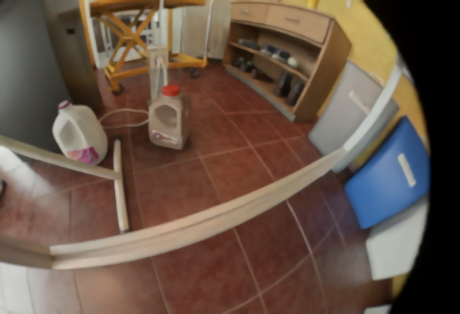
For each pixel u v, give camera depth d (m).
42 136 0.430
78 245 0.154
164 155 0.528
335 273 0.250
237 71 1.027
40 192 0.409
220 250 0.351
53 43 0.199
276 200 0.205
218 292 0.285
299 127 0.727
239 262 0.330
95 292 0.260
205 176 0.484
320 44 0.310
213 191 0.453
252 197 0.207
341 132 0.424
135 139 0.572
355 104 0.286
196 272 0.317
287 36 0.522
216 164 0.514
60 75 0.288
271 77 0.982
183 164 0.508
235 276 0.308
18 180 0.426
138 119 0.652
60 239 0.328
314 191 0.460
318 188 0.470
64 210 0.384
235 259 0.335
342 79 0.301
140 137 0.580
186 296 0.280
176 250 0.350
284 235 0.367
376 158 0.238
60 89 0.326
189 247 0.355
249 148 0.571
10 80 0.182
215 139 0.589
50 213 0.370
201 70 1.149
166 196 0.438
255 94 0.919
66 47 0.276
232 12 0.664
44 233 0.326
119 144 0.523
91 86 0.564
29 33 0.113
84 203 0.406
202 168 0.502
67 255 0.149
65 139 0.347
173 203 0.426
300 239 0.353
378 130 0.196
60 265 0.132
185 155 0.532
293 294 0.251
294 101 0.695
